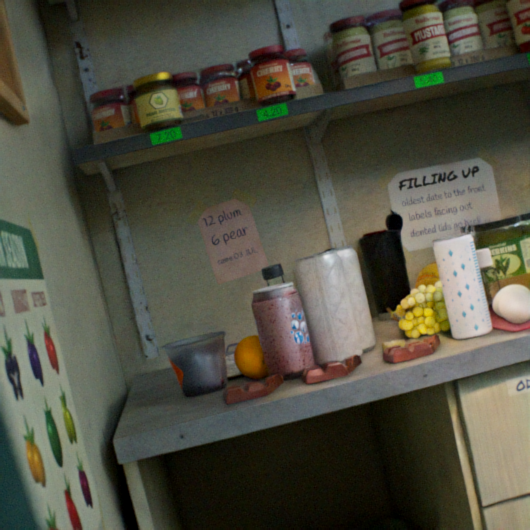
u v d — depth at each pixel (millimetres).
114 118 1511
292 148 1698
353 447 1703
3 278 732
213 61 1682
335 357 1222
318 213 1704
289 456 1691
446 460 1220
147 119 1440
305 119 1582
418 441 1366
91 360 1228
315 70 1701
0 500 167
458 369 1104
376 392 1094
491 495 1133
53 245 1109
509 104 1739
